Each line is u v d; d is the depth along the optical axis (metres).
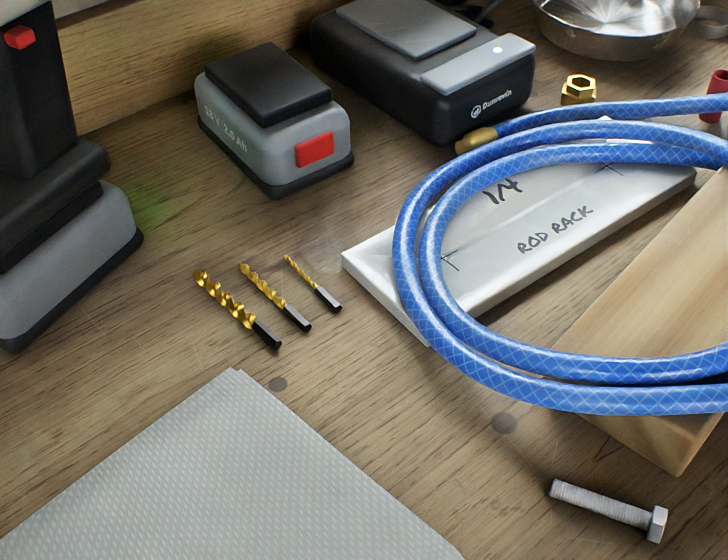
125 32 0.618
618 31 0.735
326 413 0.458
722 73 0.640
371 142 0.637
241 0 0.672
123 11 0.607
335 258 0.546
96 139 0.640
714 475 0.431
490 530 0.409
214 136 0.623
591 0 0.776
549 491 0.424
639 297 0.469
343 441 0.445
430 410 0.460
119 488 0.417
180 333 0.500
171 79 0.669
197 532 0.400
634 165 0.597
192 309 0.514
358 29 0.662
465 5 0.780
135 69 0.642
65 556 0.391
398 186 0.599
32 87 0.444
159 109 0.669
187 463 0.427
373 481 0.419
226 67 0.594
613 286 0.475
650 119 0.659
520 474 0.431
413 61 0.627
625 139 0.602
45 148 0.468
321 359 0.486
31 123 0.453
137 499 0.412
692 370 0.416
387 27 0.652
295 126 0.563
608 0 0.776
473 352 0.450
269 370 0.480
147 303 0.517
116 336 0.498
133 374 0.478
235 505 0.410
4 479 0.429
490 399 0.465
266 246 0.554
